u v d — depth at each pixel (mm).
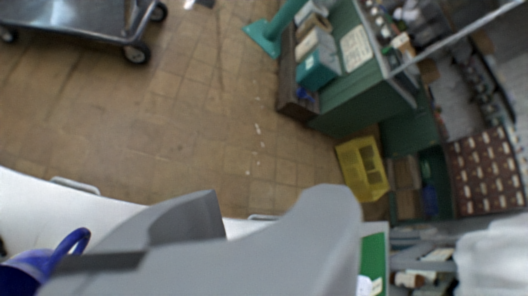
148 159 977
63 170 703
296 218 58
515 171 1045
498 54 1392
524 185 966
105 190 805
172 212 80
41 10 544
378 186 1876
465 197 1432
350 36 1423
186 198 97
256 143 1395
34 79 678
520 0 381
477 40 1492
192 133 1164
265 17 1975
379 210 2006
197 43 1382
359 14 1354
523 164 1020
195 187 1076
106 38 750
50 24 572
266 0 2129
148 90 1080
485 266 280
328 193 83
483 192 1281
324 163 1714
